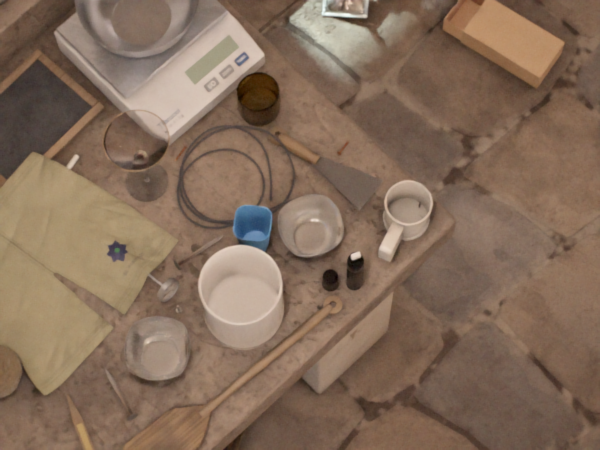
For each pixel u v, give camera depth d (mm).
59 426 2633
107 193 2781
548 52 3692
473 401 3459
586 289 3546
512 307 3534
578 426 3434
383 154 2801
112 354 2677
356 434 3440
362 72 3750
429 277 3563
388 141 3685
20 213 2769
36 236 2754
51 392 2655
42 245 2747
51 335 2686
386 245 2663
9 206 2771
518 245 3587
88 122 2821
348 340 3266
